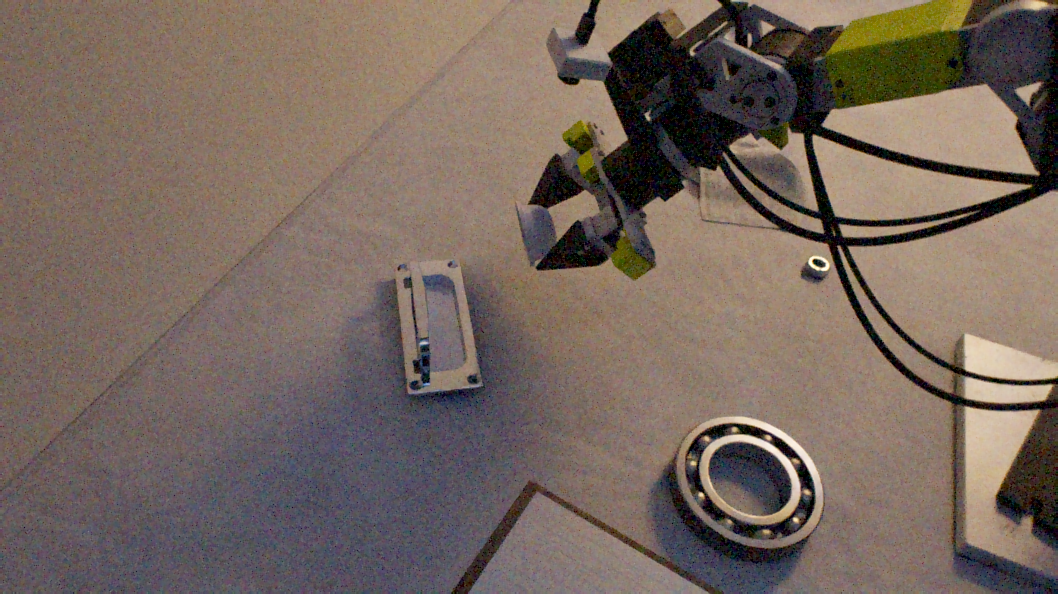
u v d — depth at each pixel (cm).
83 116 48.6
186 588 48.8
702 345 67.0
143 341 61.1
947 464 60.1
